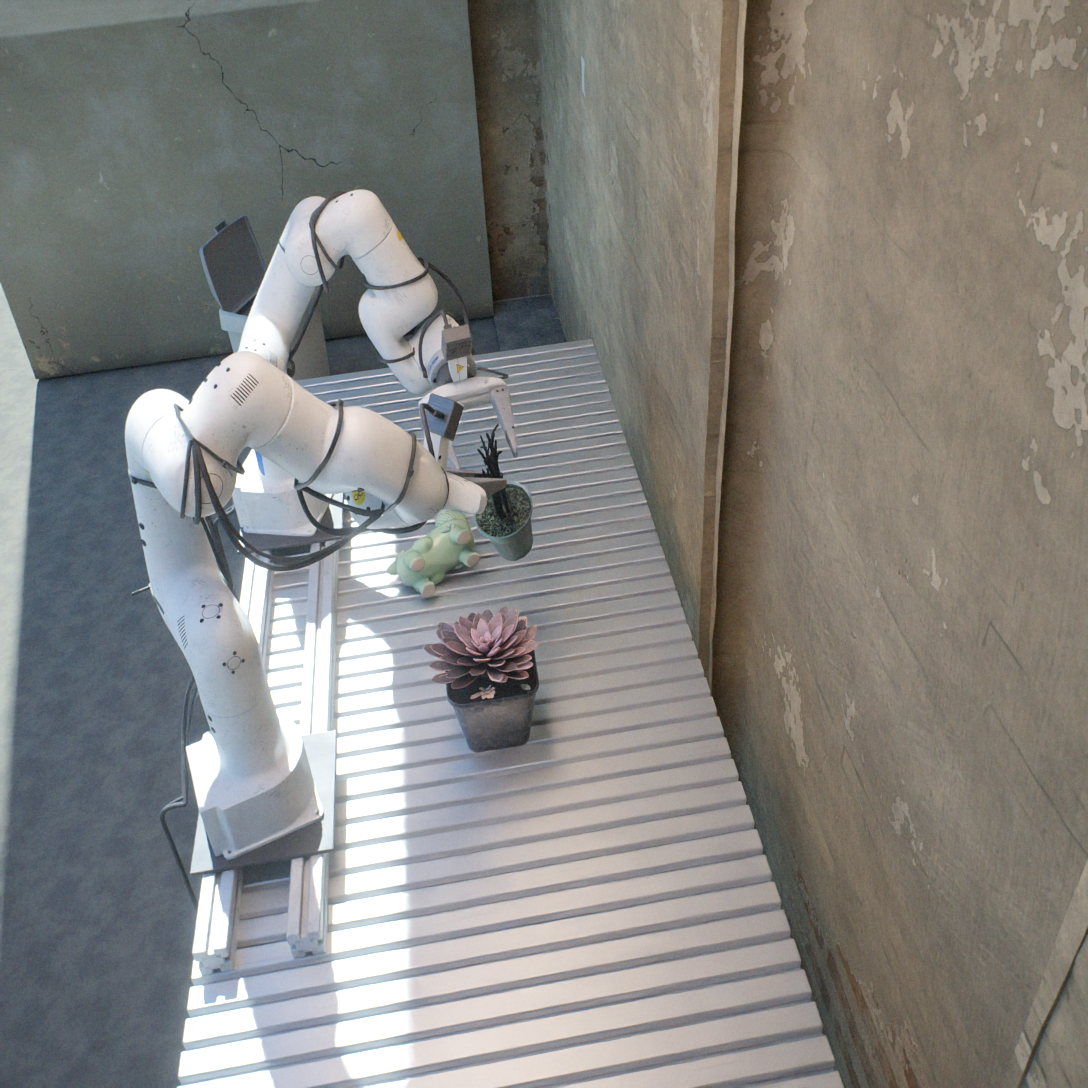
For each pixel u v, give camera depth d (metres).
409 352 1.601
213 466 1.025
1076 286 0.819
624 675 1.492
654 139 1.937
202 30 3.254
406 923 1.222
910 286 1.108
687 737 1.401
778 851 1.909
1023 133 0.869
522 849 1.287
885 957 1.418
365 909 1.240
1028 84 0.852
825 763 1.579
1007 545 0.972
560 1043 1.110
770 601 1.781
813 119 1.350
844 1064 1.659
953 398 1.042
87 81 3.287
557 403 2.043
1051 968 0.850
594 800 1.335
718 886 1.236
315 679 1.480
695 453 1.897
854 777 1.458
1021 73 0.860
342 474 1.098
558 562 1.687
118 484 3.287
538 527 1.758
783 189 1.467
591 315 3.024
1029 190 0.869
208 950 1.176
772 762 1.883
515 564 1.691
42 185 3.439
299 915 1.193
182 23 3.235
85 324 3.719
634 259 2.289
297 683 1.529
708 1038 1.098
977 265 0.971
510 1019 1.135
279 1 3.240
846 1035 1.632
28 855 2.255
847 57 1.217
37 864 2.236
